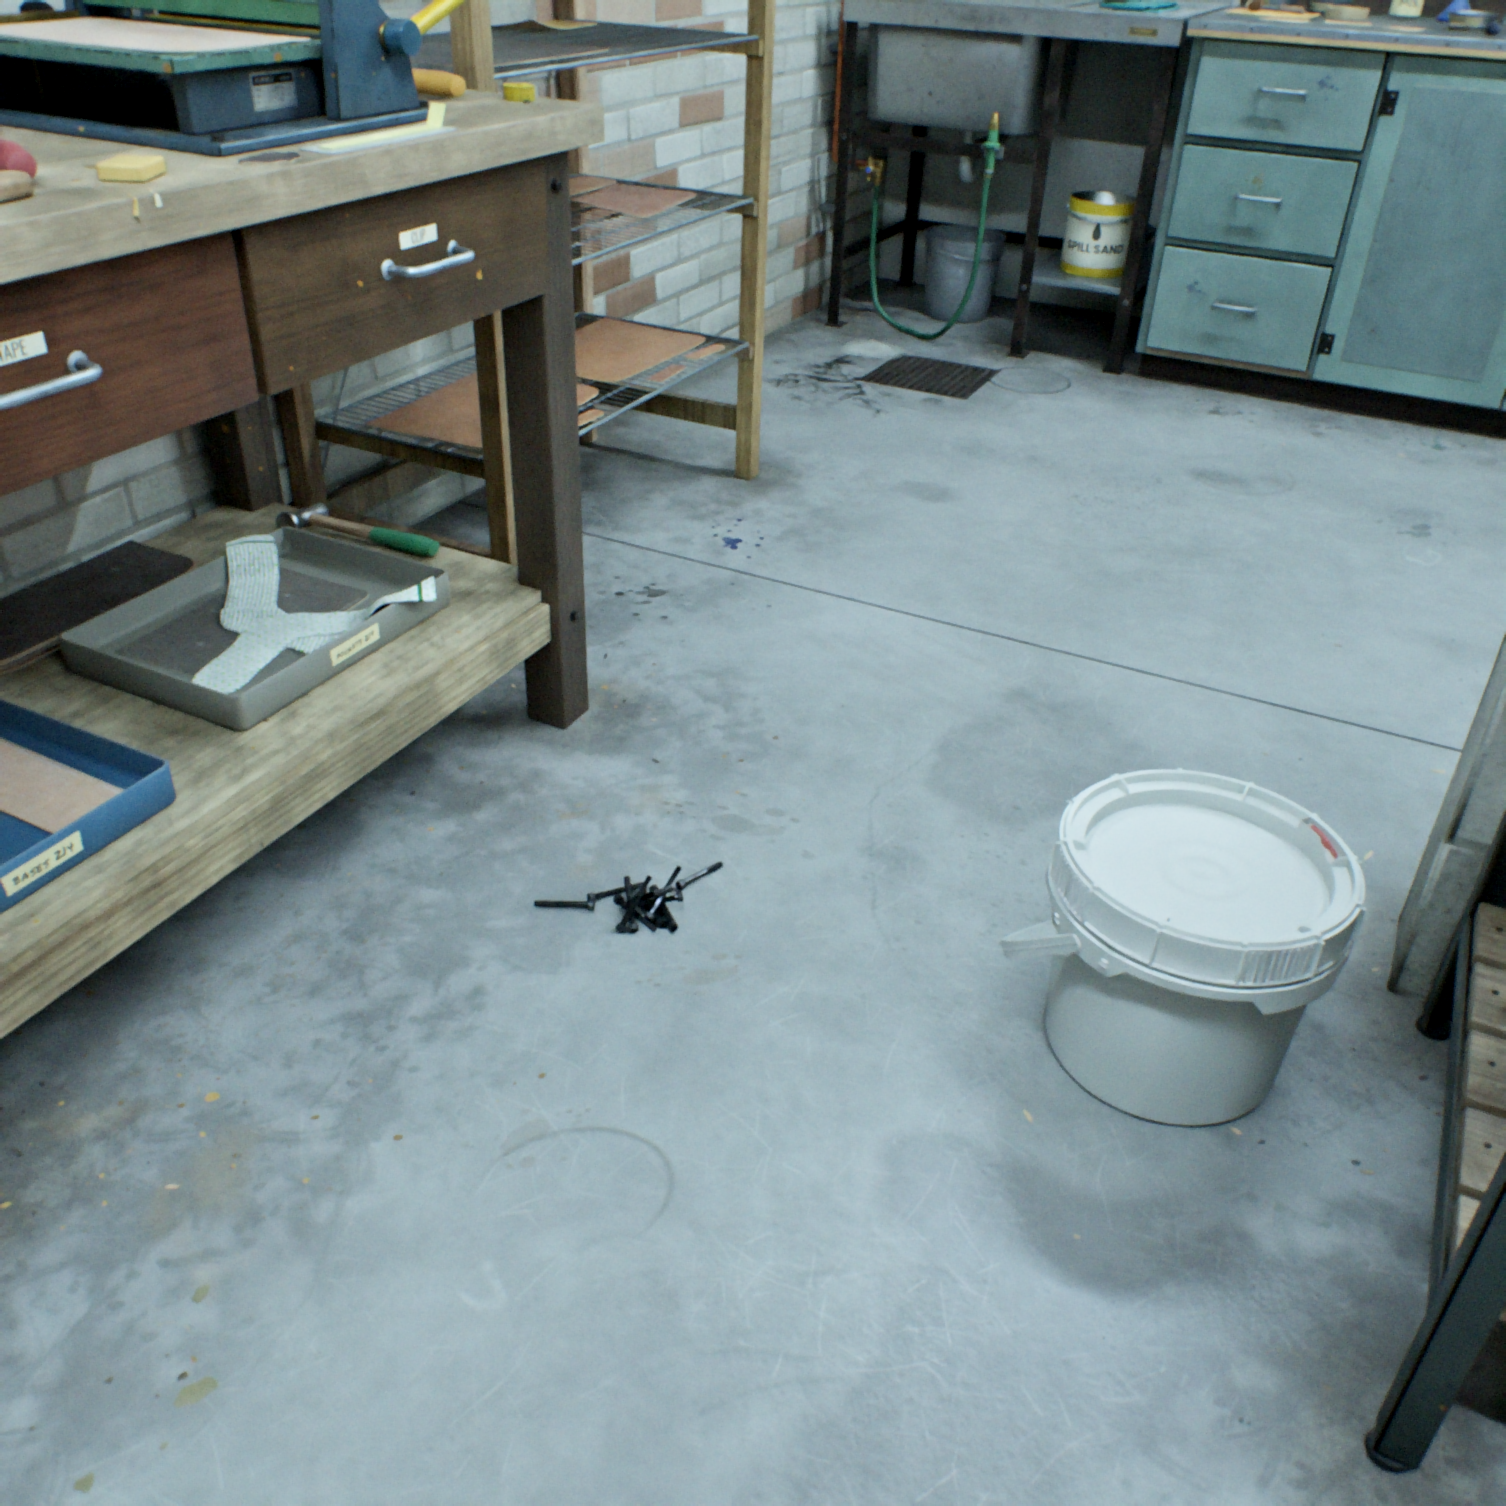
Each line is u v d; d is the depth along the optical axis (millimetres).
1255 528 2794
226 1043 1477
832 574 2539
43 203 1061
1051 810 1907
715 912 1693
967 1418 1142
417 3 2303
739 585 2486
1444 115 3043
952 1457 1113
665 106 3072
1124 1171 1369
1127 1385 1172
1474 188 3082
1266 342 3436
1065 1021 1455
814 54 3666
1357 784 1989
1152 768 2008
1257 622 2428
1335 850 1390
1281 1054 1406
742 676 2200
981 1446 1122
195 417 1247
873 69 3644
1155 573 2591
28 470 1108
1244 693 2208
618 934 1651
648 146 3056
